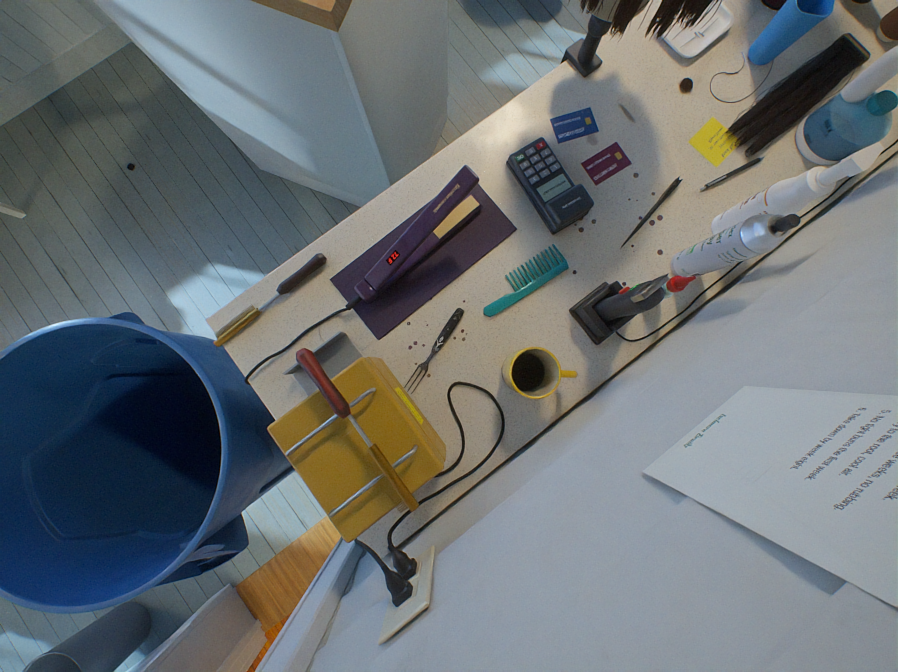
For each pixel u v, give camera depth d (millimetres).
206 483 1181
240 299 596
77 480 887
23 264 1516
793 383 297
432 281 597
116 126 1575
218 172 1558
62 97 1586
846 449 208
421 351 590
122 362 936
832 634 145
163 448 1148
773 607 172
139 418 1081
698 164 622
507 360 543
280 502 1430
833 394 250
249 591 1393
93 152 1563
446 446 576
